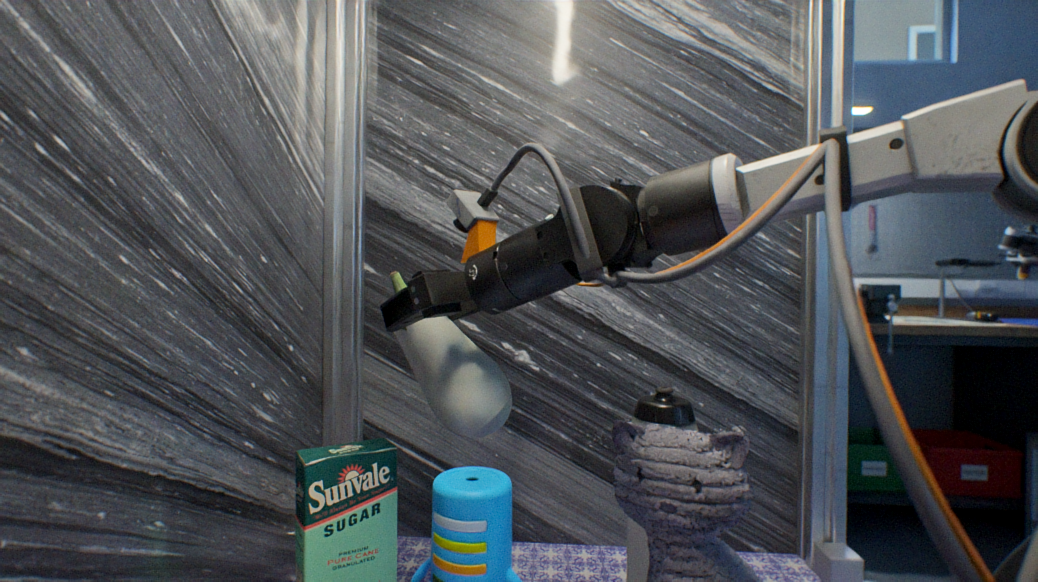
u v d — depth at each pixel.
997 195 0.310
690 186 0.352
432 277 0.432
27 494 0.299
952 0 2.805
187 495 0.432
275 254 0.568
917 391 2.797
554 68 0.705
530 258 0.423
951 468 2.326
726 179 0.339
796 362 0.686
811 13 0.667
